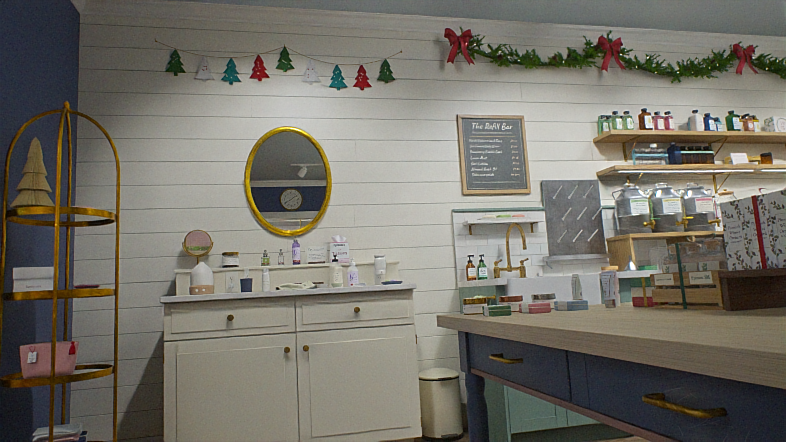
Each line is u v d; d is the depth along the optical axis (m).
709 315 1.049
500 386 2.797
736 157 3.850
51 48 2.752
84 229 3.016
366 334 2.807
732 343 0.618
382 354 2.805
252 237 3.205
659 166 3.635
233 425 2.603
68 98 2.964
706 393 0.697
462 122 3.592
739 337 0.671
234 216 3.201
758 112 4.154
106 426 2.897
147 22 3.259
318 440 2.680
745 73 4.183
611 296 1.527
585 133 3.798
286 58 3.393
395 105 3.523
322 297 2.786
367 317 2.817
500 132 3.641
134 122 3.158
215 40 3.332
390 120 3.500
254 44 3.381
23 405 2.349
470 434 1.555
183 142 3.201
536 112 3.739
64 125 2.897
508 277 3.488
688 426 0.729
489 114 3.659
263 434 2.626
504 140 3.639
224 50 3.335
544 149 3.710
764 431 0.615
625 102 3.908
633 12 3.709
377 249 3.356
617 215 3.576
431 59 3.627
